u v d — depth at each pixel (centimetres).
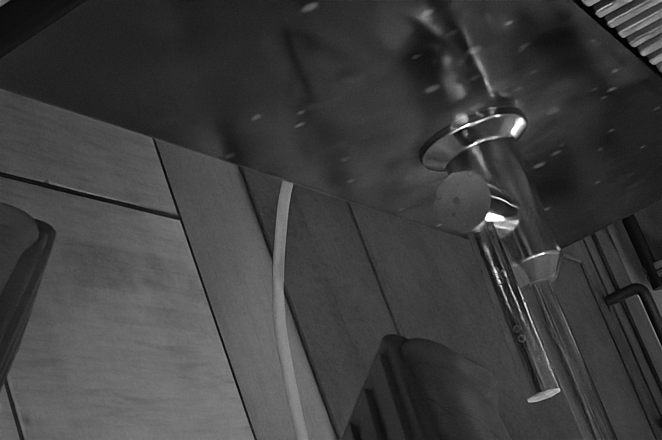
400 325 107.2
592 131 55.5
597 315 160.9
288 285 92.5
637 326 171.8
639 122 56.5
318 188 50.8
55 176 73.2
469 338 120.2
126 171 79.9
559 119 52.9
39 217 70.1
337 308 97.5
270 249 93.2
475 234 46.2
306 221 99.9
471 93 47.4
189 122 41.9
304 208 102.2
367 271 107.6
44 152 73.4
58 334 66.9
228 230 89.6
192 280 80.6
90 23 34.6
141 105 39.7
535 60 46.7
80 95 37.9
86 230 73.3
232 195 92.4
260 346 85.9
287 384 70.7
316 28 39.1
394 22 40.4
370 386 15.1
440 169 51.4
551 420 128.9
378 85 44.2
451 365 14.5
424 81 45.1
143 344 73.0
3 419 60.5
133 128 40.9
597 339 156.0
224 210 90.4
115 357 70.2
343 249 105.5
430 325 113.7
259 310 88.1
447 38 42.7
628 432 149.4
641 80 52.0
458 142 49.5
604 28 46.2
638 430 153.2
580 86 50.4
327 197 107.6
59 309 67.9
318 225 102.9
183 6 35.4
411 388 13.9
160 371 73.2
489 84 47.2
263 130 44.3
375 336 103.0
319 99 43.6
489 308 128.6
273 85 41.5
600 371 151.0
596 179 61.7
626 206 67.6
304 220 99.7
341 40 40.3
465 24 42.2
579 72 49.1
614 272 174.6
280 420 83.7
